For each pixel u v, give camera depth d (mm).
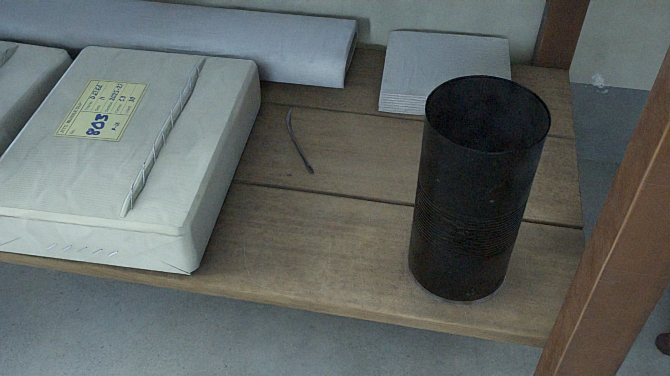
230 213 731
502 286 662
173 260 654
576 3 859
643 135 411
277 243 701
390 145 811
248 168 782
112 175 675
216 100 762
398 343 865
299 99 875
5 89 793
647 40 946
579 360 544
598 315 499
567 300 552
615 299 483
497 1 947
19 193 657
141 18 922
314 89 891
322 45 874
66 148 703
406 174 775
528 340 627
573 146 810
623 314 493
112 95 768
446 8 970
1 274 945
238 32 896
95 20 917
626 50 963
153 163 687
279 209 736
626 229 432
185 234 629
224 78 793
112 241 646
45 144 709
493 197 539
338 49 867
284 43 877
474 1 954
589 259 499
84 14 929
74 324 886
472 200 543
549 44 907
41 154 697
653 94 402
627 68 983
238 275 671
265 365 843
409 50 900
